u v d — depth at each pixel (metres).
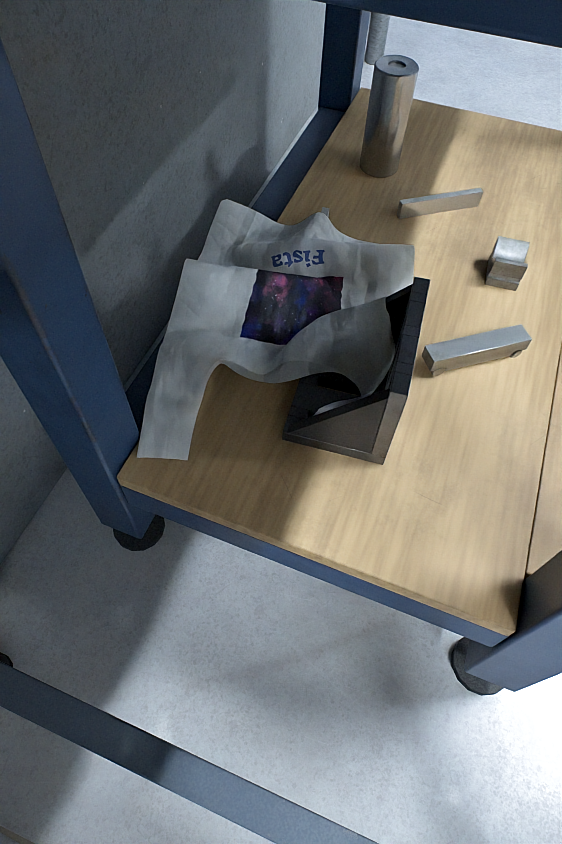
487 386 0.653
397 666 0.690
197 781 0.461
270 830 0.445
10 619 0.711
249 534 0.564
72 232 0.662
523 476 0.589
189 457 0.594
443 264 0.766
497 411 0.634
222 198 1.034
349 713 0.660
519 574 0.531
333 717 0.658
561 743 0.648
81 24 0.570
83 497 0.805
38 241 0.363
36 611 0.717
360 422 0.541
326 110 1.013
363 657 0.695
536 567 0.535
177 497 0.568
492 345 0.647
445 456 0.600
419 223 0.812
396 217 0.819
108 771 0.624
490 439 0.613
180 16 0.726
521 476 0.589
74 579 0.741
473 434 0.616
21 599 0.725
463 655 0.687
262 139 1.124
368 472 0.588
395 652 0.698
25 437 0.705
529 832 0.601
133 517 0.667
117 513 0.665
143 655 0.691
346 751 0.639
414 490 0.577
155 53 0.701
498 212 0.830
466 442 0.610
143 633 0.705
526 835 0.600
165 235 0.876
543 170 0.890
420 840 0.596
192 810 0.606
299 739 0.645
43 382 0.456
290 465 0.591
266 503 0.566
